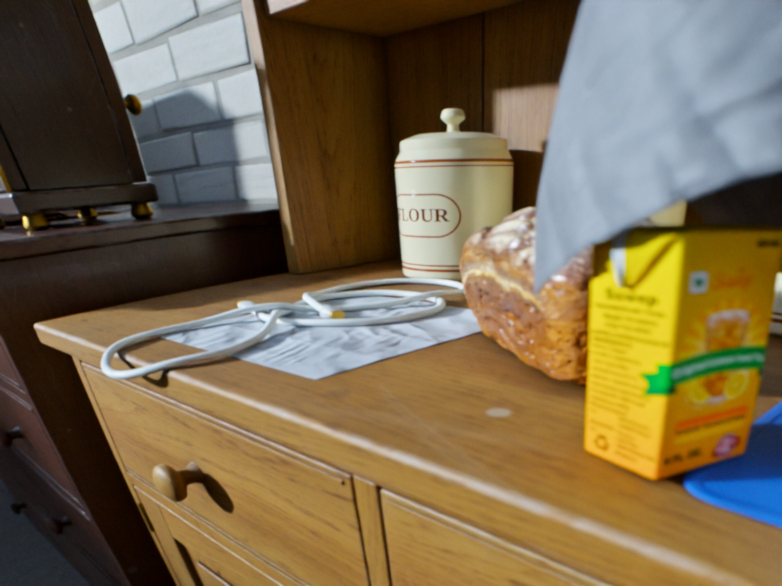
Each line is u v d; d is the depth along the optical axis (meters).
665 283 0.176
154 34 0.858
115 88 0.610
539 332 0.296
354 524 0.350
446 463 0.240
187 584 0.745
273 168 0.597
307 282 0.623
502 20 0.498
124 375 0.368
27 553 1.564
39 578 1.464
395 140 0.652
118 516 0.770
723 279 0.179
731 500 0.207
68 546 1.167
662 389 0.196
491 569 0.284
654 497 0.214
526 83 0.518
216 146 0.917
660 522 0.200
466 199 0.531
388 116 0.638
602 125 0.163
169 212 0.822
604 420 0.229
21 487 1.207
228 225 0.661
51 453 0.708
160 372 0.371
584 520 0.203
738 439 0.229
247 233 0.698
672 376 0.192
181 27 0.815
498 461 0.240
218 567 0.598
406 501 0.301
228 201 0.984
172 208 0.994
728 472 0.225
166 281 0.660
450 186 0.522
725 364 0.201
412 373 0.338
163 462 0.532
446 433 0.265
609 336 0.207
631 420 0.216
